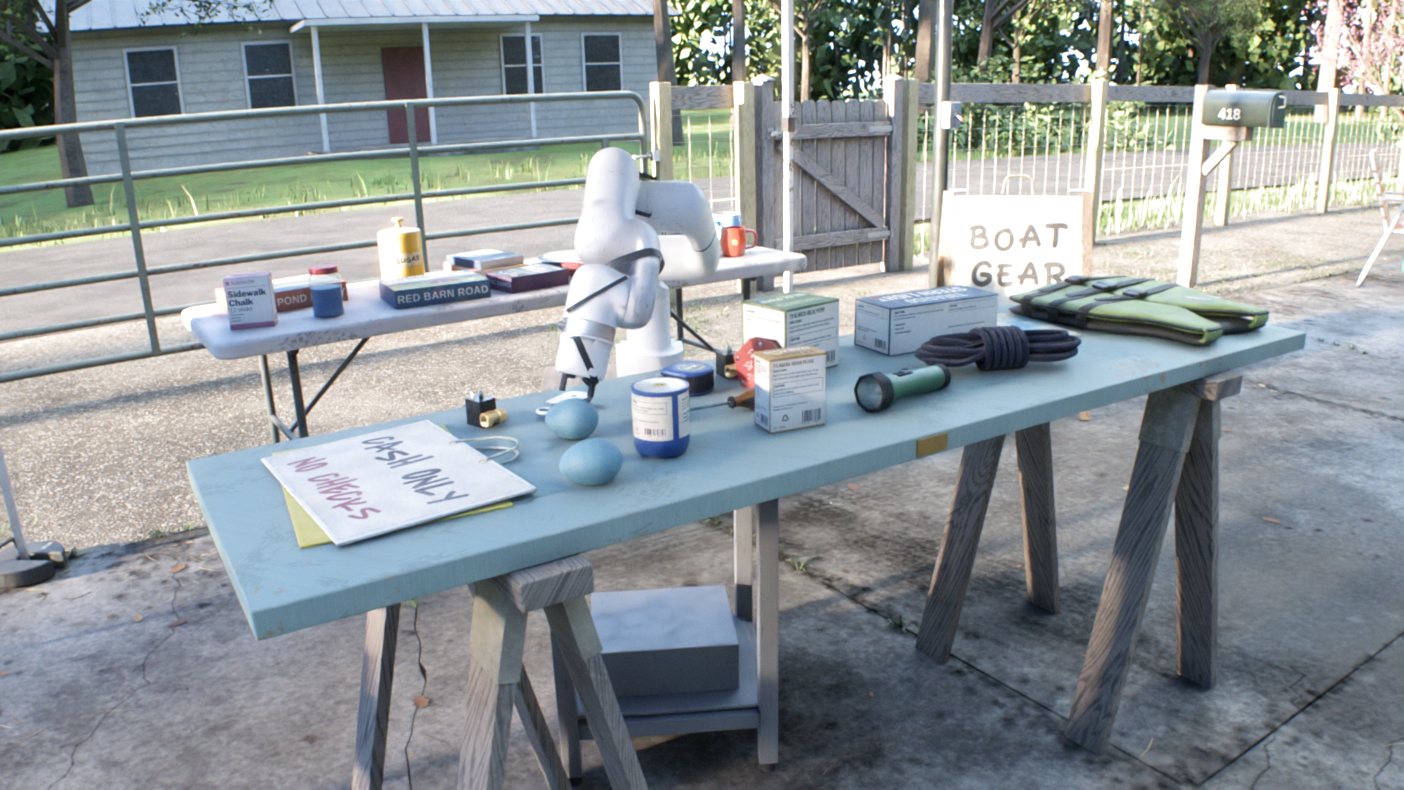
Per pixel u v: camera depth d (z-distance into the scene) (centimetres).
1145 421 191.8
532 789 194.3
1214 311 199.6
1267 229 928.1
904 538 299.0
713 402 161.4
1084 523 305.2
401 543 113.4
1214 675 217.5
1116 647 195.8
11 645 247.0
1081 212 391.3
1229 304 199.8
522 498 125.3
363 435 146.9
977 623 250.5
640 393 134.2
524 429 151.0
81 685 229.5
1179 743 200.7
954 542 231.2
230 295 246.0
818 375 146.4
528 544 114.0
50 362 544.0
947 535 233.0
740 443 142.6
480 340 553.7
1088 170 825.1
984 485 224.5
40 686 228.8
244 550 112.4
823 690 224.7
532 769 200.2
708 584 274.6
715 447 141.3
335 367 508.5
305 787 194.9
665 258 178.4
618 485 128.7
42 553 288.1
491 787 121.4
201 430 415.9
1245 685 219.1
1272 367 467.5
